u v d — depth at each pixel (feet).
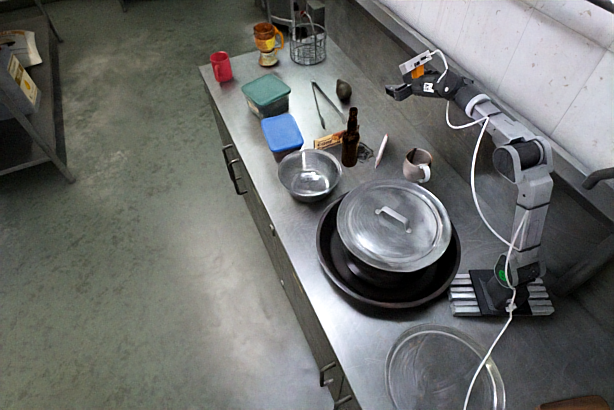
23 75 7.704
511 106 3.377
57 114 9.055
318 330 3.716
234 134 4.733
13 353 5.631
